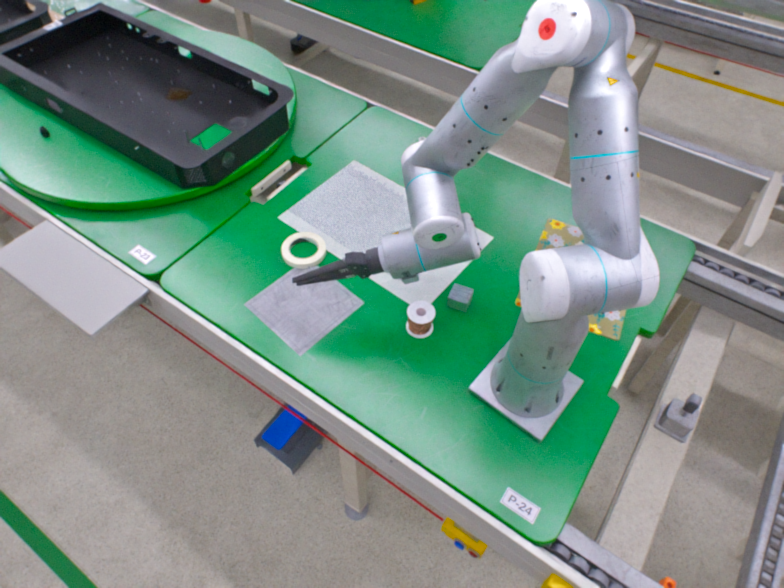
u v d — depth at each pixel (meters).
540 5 0.827
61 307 1.388
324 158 1.740
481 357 1.302
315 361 1.290
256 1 2.488
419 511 1.856
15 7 2.279
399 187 1.661
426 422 1.200
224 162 1.582
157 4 3.990
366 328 1.348
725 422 2.069
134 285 1.434
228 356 1.404
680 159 1.821
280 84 1.738
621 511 1.223
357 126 1.843
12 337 2.259
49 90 1.698
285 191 1.645
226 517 1.838
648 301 0.937
